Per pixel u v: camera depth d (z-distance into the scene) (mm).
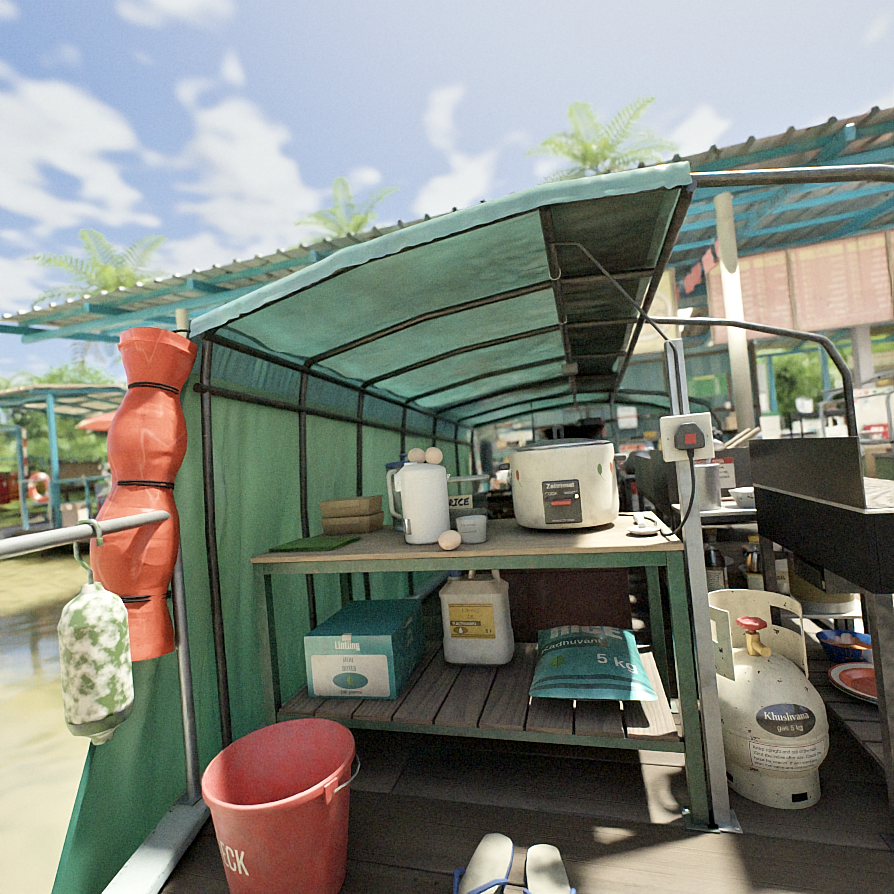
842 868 837
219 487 1284
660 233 1171
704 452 921
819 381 14490
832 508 983
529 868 875
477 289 1399
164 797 1156
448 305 1514
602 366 2574
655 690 1150
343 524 1504
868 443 3501
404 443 2570
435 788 1133
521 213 1007
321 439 1849
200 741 1297
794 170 865
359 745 1334
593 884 851
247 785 977
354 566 1160
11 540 704
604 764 1163
